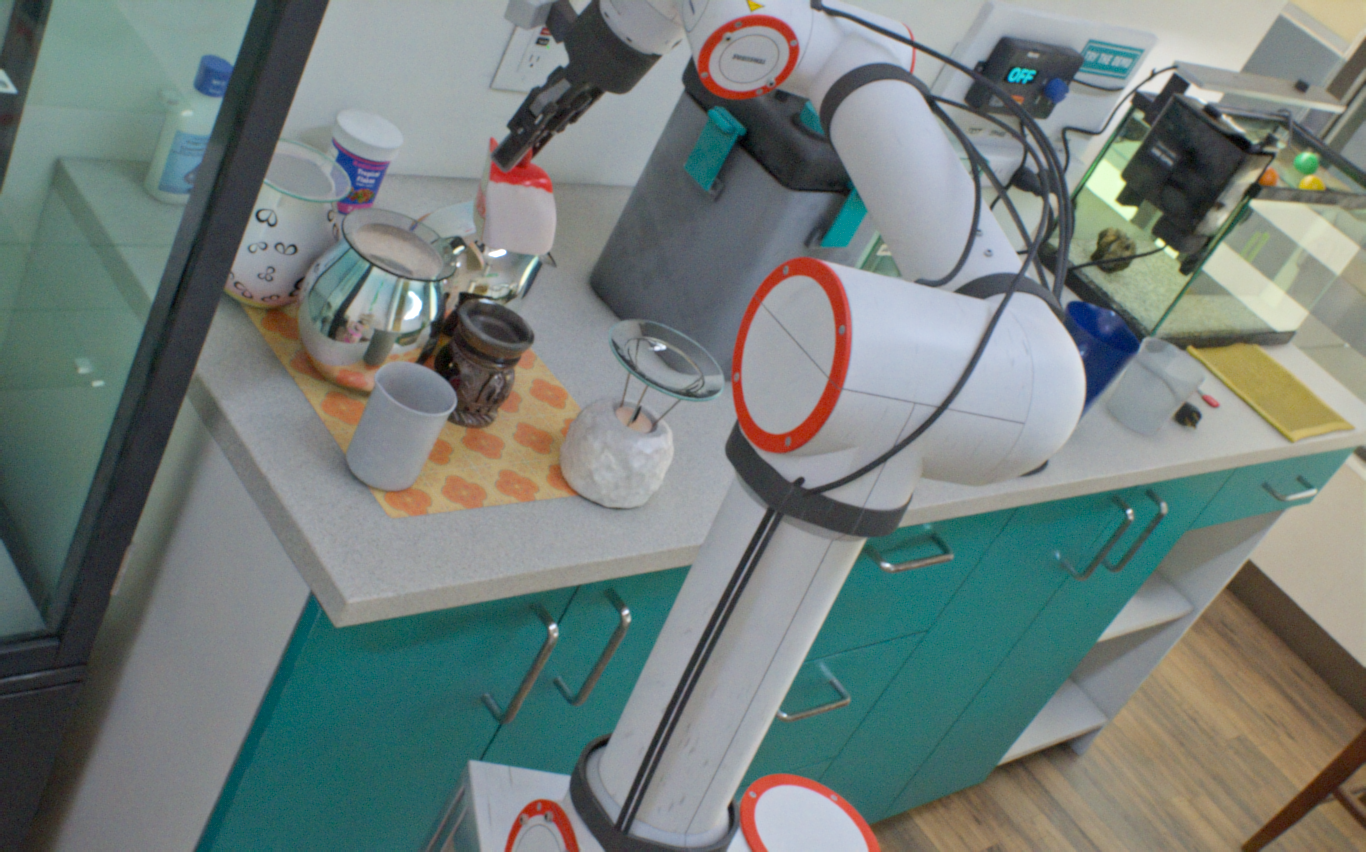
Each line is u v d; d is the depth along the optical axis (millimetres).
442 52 1837
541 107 1366
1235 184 2340
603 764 1106
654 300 1833
